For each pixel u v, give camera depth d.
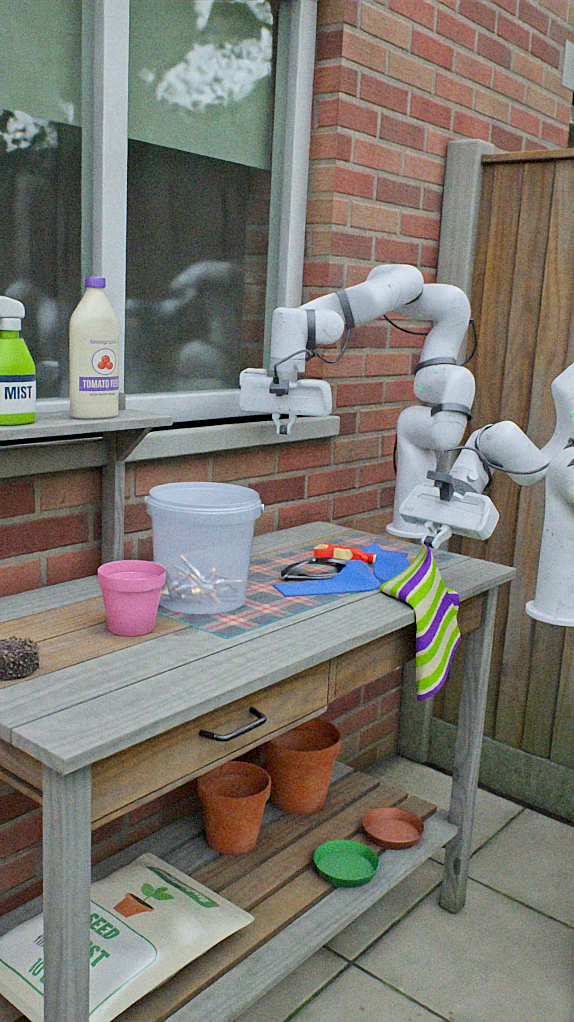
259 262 2.331
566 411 1.686
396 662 1.713
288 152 2.153
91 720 1.159
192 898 1.665
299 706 1.484
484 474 1.748
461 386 2.081
